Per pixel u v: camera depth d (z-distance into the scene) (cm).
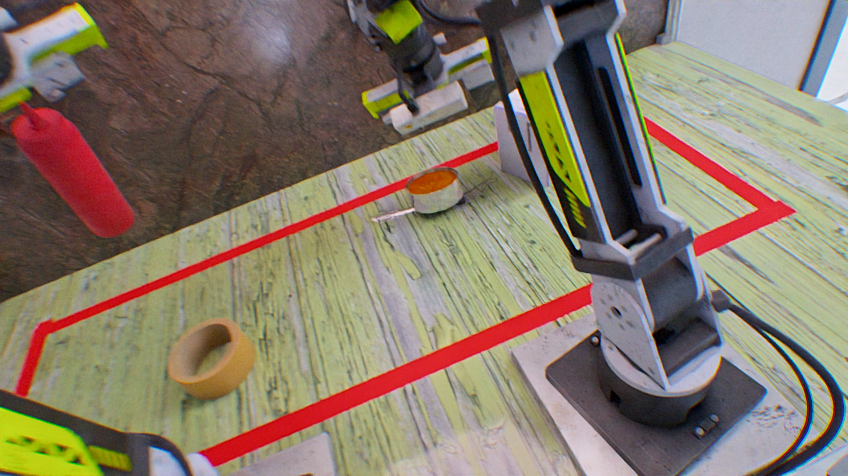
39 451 22.5
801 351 33.2
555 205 68.2
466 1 77.4
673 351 36.5
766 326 34.3
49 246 79.6
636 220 37.5
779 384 43.9
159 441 33.1
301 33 72.1
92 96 67.8
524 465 44.1
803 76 152.5
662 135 73.9
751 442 39.7
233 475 48.4
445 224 70.7
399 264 66.9
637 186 36.4
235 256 76.8
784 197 59.6
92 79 66.5
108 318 73.1
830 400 41.8
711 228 58.8
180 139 76.0
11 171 70.3
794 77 151.8
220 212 86.6
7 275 80.3
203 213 85.6
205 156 79.1
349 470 47.6
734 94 77.3
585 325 51.5
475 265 63.5
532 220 67.1
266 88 75.5
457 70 60.4
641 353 36.4
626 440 40.8
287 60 73.9
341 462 48.3
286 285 69.2
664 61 89.6
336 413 52.5
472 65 59.6
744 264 54.0
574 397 44.6
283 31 71.0
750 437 40.0
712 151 68.8
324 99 79.8
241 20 68.2
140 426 57.1
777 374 44.6
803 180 60.9
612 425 42.0
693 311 38.3
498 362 52.4
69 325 74.0
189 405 57.8
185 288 74.0
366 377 54.9
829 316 47.3
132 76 68.0
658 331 38.9
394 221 73.9
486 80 61.5
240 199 86.3
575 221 35.6
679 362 35.9
